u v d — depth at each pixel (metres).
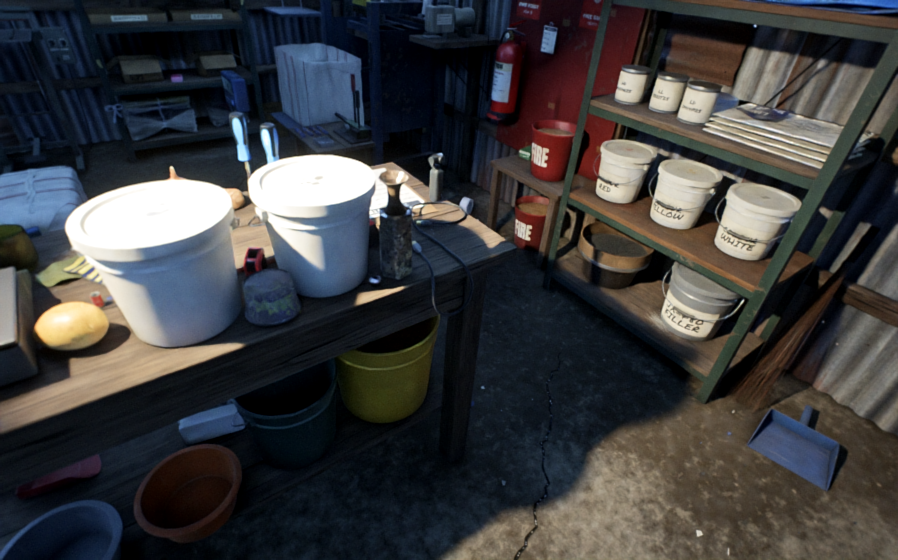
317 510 1.404
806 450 1.669
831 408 1.839
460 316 1.191
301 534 1.345
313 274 0.862
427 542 1.345
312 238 0.810
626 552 1.352
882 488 1.564
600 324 2.185
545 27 2.372
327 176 0.870
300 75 2.722
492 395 1.802
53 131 3.497
